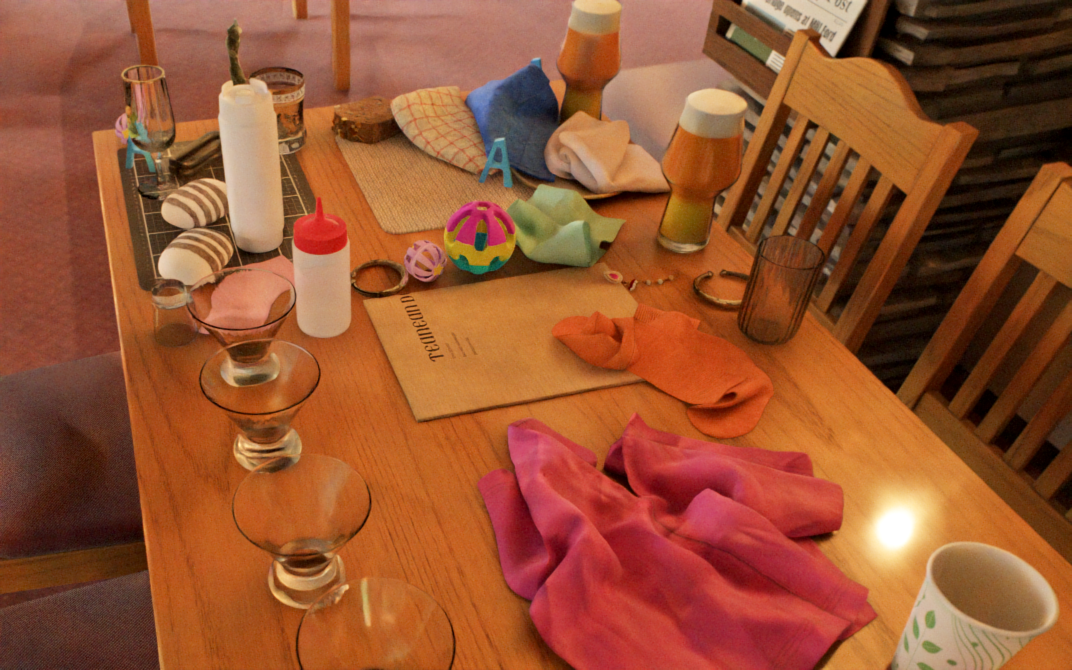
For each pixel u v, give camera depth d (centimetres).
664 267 114.2
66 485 126.0
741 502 81.4
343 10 311.3
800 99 143.9
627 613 75.6
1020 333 116.8
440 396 96.0
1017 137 177.3
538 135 132.9
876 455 90.6
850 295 193.3
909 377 131.3
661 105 320.9
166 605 77.3
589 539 76.9
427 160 133.5
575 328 104.2
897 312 196.5
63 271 245.9
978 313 121.9
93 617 110.6
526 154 130.2
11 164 287.7
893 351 205.0
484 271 110.5
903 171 126.8
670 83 333.9
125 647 107.0
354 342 103.2
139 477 88.0
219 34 365.0
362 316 106.8
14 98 321.7
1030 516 116.5
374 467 89.0
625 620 75.1
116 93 325.4
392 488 87.0
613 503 83.2
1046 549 82.2
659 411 95.1
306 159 134.1
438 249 111.2
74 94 324.5
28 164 287.8
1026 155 180.9
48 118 310.8
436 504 85.6
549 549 77.8
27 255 251.2
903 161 126.7
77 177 282.2
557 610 74.6
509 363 100.0
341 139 138.0
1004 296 192.2
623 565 79.8
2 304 235.0
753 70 178.9
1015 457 118.4
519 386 97.2
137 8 294.4
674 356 99.9
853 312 136.0
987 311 122.2
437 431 92.8
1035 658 74.1
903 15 157.0
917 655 69.1
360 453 90.4
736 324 105.9
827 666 73.5
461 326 104.8
